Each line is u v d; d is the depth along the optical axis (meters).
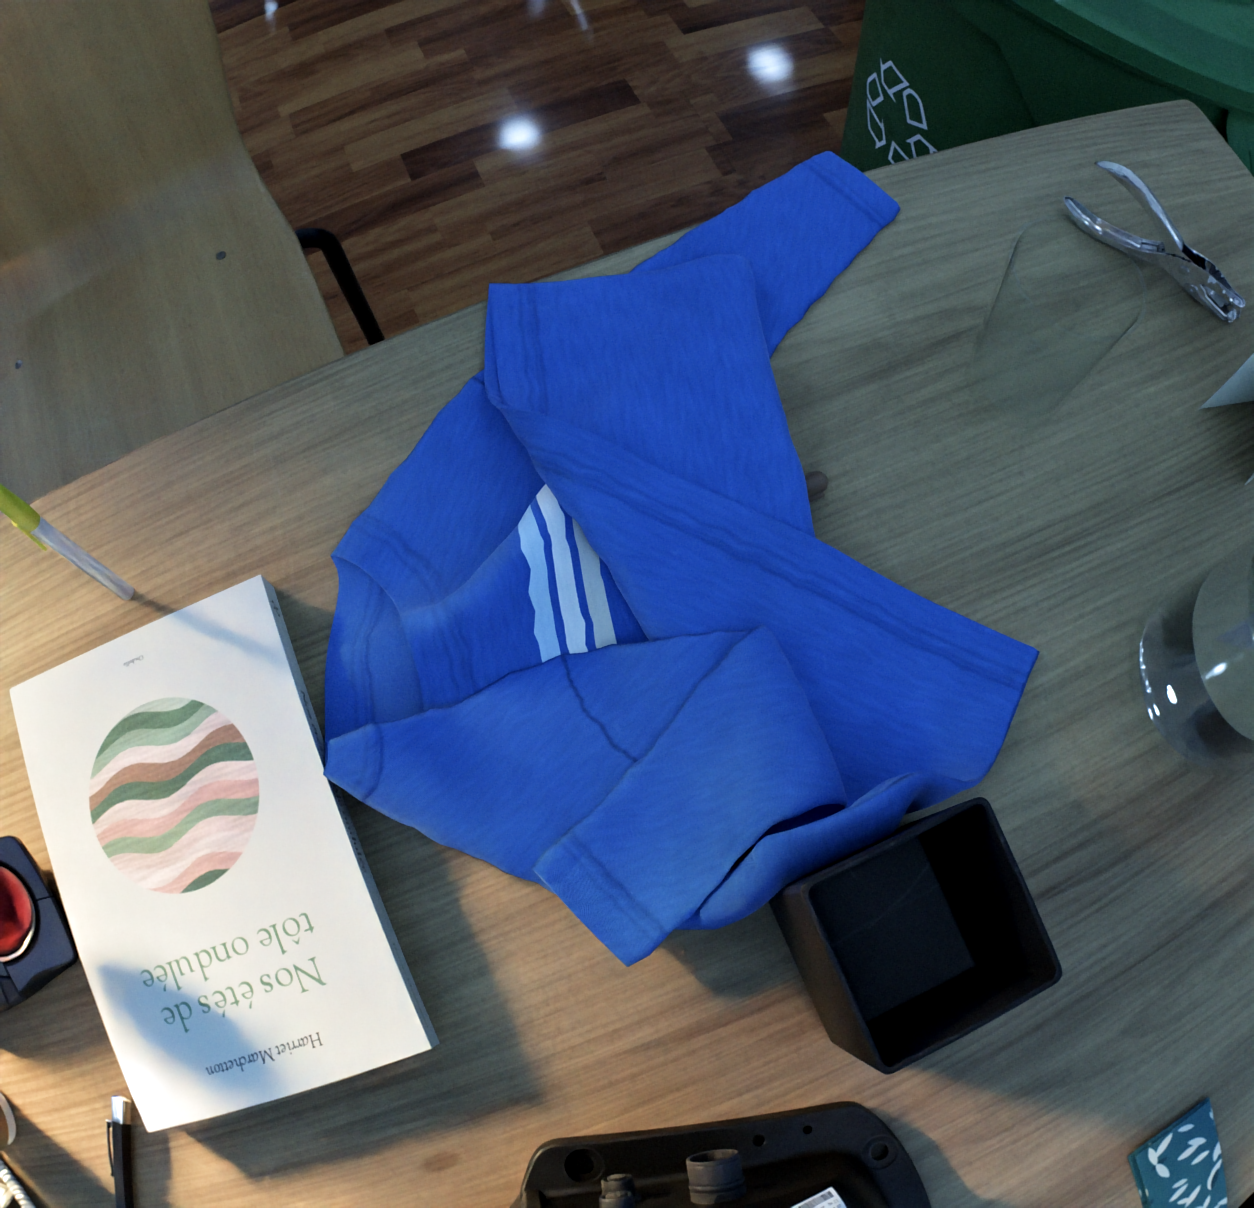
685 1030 0.438
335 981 0.428
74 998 0.442
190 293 0.919
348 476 0.524
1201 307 0.550
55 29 0.721
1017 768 0.470
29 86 0.756
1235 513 0.508
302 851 0.446
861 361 0.539
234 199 0.951
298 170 1.517
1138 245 0.557
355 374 0.543
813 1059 0.432
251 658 0.474
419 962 0.450
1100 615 0.493
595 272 0.559
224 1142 0.421
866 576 0.489
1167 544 0.504
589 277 0.554
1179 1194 0.387
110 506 0.523
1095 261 0.560
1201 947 0.437
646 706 0.472
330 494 0.522
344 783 0.451
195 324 0.907
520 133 1.524
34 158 0.825
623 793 0.460
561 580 0.485
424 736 0.463
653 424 0.499
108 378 0.893
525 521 0.485
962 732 0.470
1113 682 0.482
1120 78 0.735
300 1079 0.414
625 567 0.473
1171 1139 0.400
